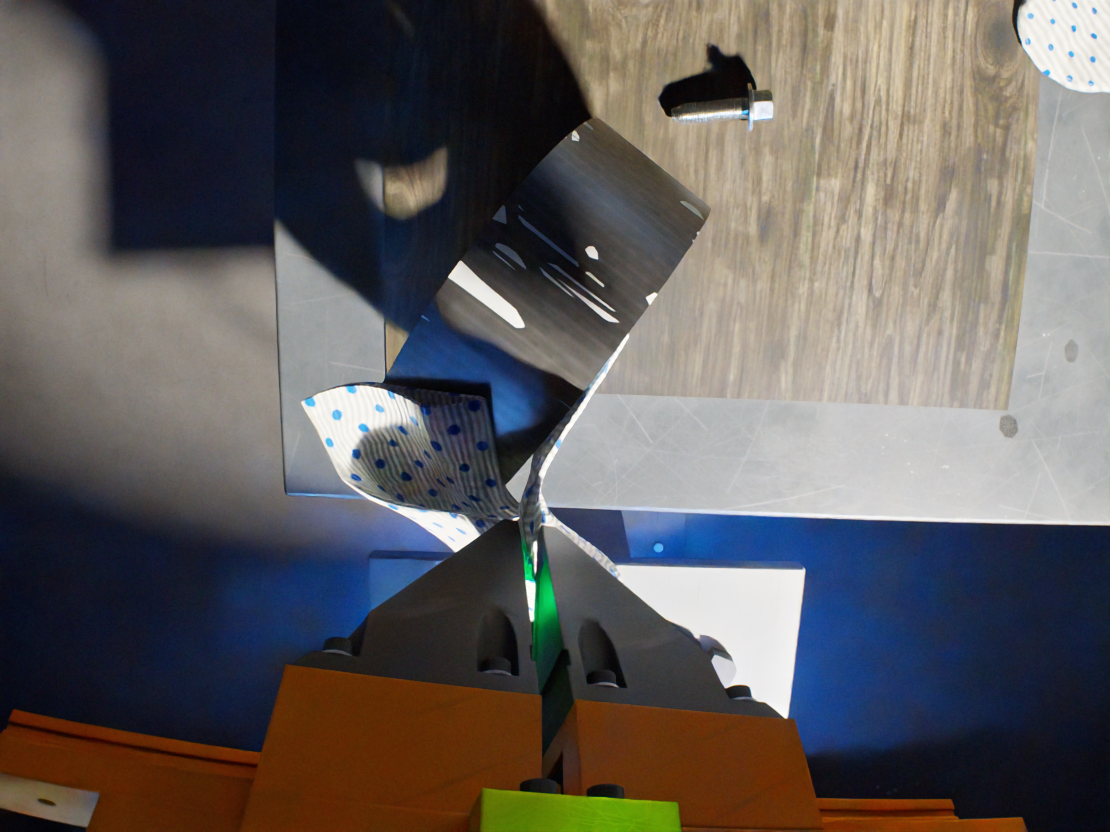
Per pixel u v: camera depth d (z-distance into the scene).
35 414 1.248
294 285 0.331
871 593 1.259
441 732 0.102
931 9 0.292
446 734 0.102
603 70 0.305
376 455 0.218
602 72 0.305
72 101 1.124
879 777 1.341
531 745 0.104
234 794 0.095
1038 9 0.285
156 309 1.198
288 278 0.330
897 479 0.340
